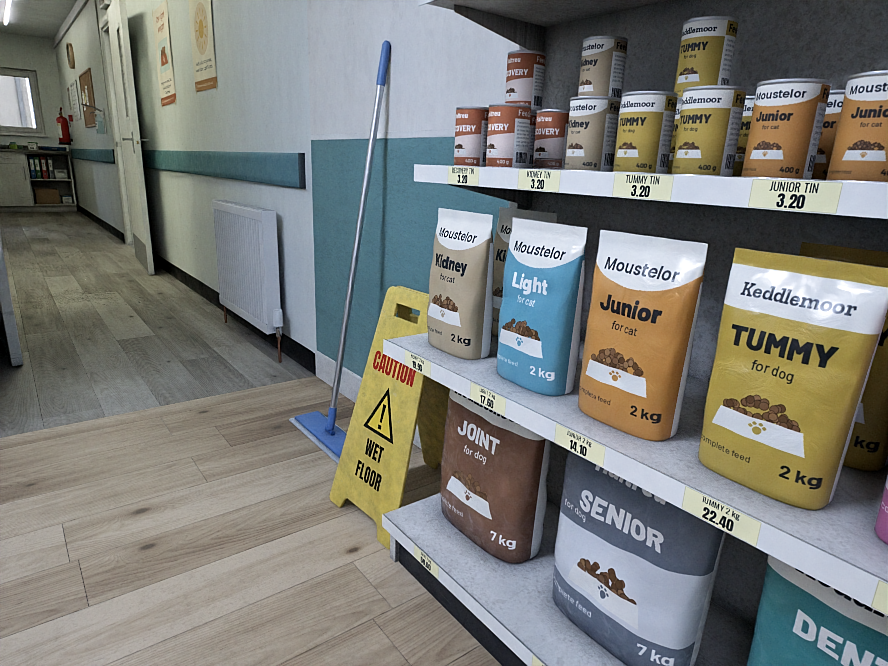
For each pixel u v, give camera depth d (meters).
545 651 0.992
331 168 2.195
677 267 0.769
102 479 1.698
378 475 1.490
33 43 8.529
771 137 0.657
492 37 1.424
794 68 0.880
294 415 2.172
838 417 0.628
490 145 1.025
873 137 0.582
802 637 0.744
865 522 0.644
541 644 1.006
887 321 0.716
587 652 0.993
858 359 0.610
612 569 0.959
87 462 1.787
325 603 1.256
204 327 3.240
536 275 0.952
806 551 0.598
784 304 0.659
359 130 1.992
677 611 0.890
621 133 0.814
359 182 2.042
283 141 2.513
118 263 5.006
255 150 2.790
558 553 1.060
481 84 1.479
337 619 1.214
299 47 2.263
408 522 1.333
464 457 1.253
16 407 2.147
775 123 0.652
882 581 0.546
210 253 3.656
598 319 0.858
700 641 0.946
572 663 0.970
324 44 2.101
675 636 0.900
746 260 0.706
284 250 2.680
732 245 0.993
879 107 0.575
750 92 0.935
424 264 1.796
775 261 0.678
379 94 1.786
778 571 0.772
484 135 1.079
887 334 0.717
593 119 0.854
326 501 1.632
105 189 6.723
